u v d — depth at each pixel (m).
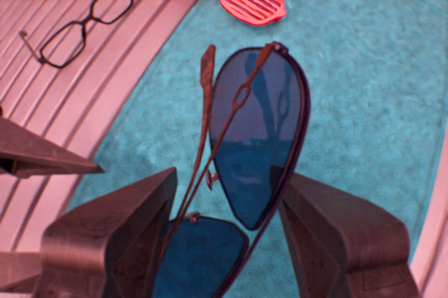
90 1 0.380
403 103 0.246
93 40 0.344
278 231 0.228
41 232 0.265
